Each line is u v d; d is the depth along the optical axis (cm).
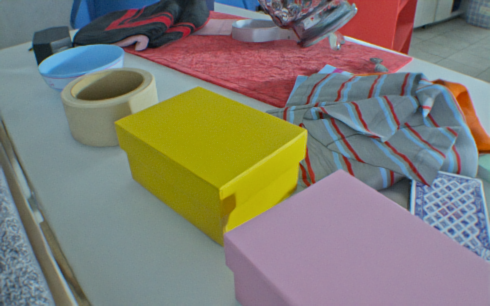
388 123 31.4
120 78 38.7
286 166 25.0
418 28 343.3
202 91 30.8
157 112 27.8
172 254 23.2
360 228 17.5
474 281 14.4
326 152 30.4
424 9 315.4
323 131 31.9
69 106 32.0
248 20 61.9
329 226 17.7
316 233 17.3
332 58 51.7
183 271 22.1
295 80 44.9
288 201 19.3
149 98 34.5
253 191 23.0
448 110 31.7
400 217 18.0
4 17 157.8
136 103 33.1
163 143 24.2
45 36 54.5
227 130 25.4
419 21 318.1
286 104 38.0
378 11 124.2
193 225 25.4
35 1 164.2
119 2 110.3
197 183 21.7
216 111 27.7
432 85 32.5
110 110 31.9
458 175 26.8
